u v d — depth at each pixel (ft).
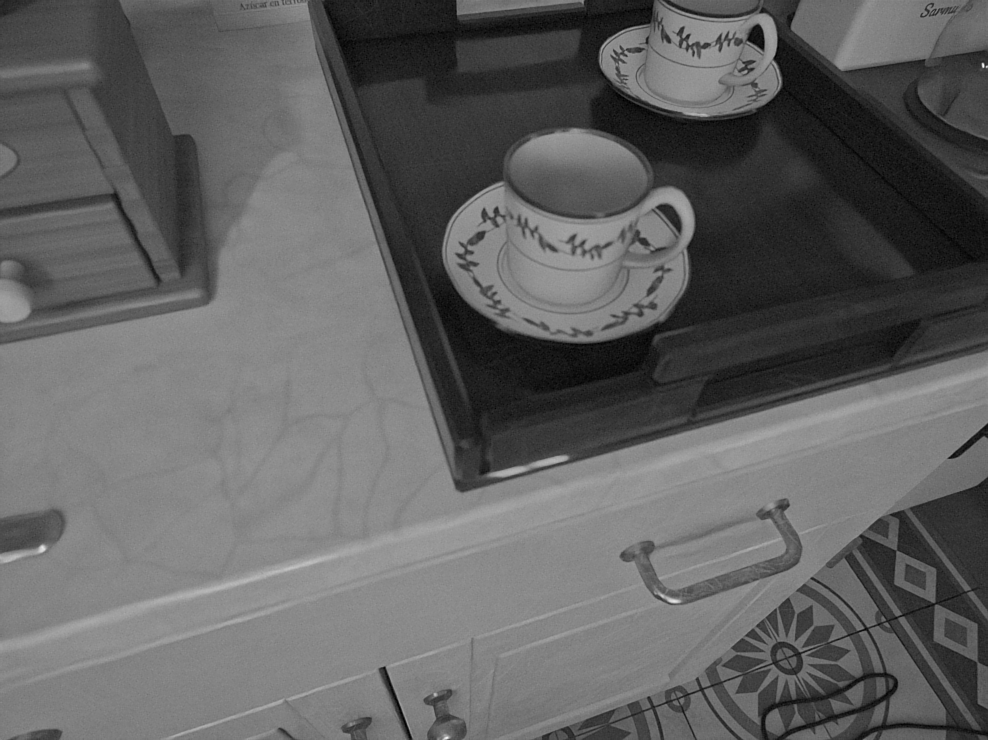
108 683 0.933
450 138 1.274
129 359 0.947
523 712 2.354
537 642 1.657
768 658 3.510
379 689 1.466
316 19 1.359
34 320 0.937
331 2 1.401
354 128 1.120
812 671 3.478
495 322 0.901
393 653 1.249
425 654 1.380
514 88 1.396
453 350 0.947
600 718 3.300
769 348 0.791
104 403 0.899
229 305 1.019
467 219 1.051
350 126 1.131
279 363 0.953
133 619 0.743
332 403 0.914
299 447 0.869
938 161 1.132
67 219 0.853
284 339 0.982
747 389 0.892
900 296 0.809
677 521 1.174
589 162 0.977
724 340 0.755
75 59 0.710
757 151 1.287
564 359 0.945
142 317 0.988
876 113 1.225
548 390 0.910
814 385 0.915
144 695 1.012
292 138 1.298
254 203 1.171
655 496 1.053
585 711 2.776
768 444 0.942
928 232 1.154
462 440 0.747
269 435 0.878
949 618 3.682
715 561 1.533
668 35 1.254
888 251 1.119
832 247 1.120
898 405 0.985
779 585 1.982
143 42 1.503
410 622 1.142
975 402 1.195
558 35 1.550
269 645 1.016
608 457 0.878
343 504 0.821
